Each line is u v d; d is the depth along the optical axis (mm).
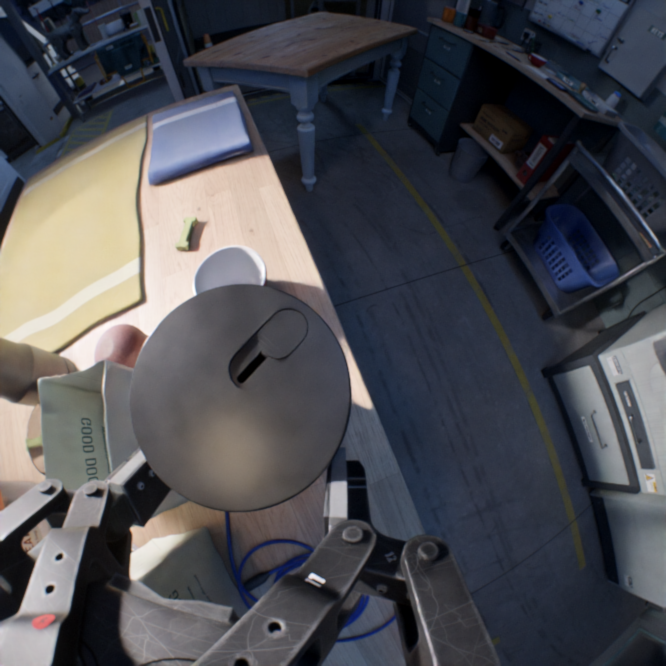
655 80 441
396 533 253
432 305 1290
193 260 358
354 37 946
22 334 310
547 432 1088
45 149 1918
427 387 1161
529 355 1217
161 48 840
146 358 89
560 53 780
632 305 1064
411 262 1368
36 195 426
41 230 384
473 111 1358
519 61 765
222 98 487
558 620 725
